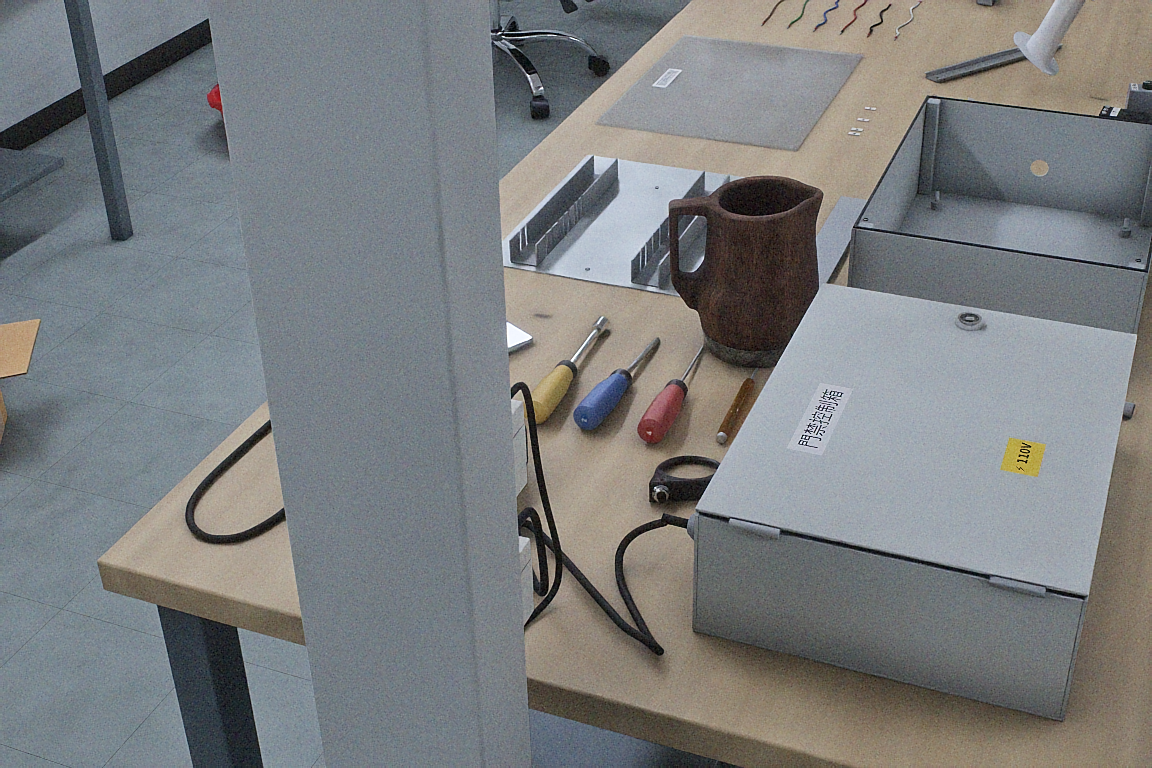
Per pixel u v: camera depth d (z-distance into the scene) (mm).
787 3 2640
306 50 834
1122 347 1385
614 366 1619
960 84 2294
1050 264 1531
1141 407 1527
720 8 2625
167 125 4503
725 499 1200
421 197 855
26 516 2857
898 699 1184
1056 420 1285
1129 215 1881
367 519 1003
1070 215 1895
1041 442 1257
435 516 977
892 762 1127
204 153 4316
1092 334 1406
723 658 1228
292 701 2419
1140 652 1222
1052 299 1549
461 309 905
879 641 1187
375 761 1131
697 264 1810
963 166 1933
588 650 1240
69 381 3271
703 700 1188
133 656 2518
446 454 946
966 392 1326
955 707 1175
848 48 2439
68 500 2898
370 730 1114
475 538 991
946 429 1277
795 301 1565
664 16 5242
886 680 1202
